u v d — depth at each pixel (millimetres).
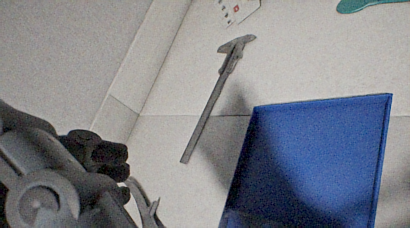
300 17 253
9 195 52
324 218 157
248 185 204
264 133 215
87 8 309
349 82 191
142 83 395
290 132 198
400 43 177
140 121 394
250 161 212
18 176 53
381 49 184
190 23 417
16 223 52
